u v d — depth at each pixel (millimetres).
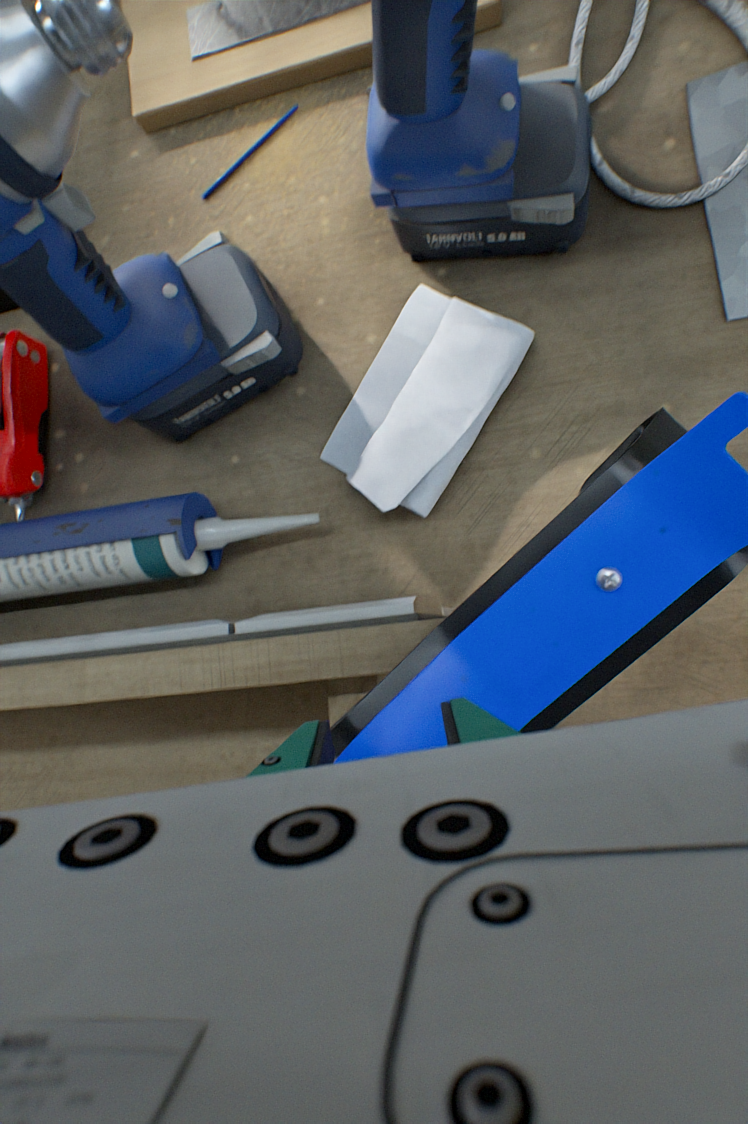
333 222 452
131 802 65
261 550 443
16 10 225
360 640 253
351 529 430
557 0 429
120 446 475
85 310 339
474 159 344
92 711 462
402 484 400
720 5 400
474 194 365
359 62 452
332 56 445
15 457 455
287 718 429
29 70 229
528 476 407
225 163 476
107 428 479
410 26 283
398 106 328
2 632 485
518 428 411
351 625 259
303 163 461
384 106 334
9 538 429
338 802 58
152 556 408
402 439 405
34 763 469
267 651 261
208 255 408
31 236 285
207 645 267
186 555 403
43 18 232
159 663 271
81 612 471
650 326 398
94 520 417
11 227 276
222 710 440
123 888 51
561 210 363
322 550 434
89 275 325
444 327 401
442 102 326
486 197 367
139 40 481
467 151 343
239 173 473
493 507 410
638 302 401
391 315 437
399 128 343
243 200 470
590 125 376
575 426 403
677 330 395
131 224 490
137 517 409
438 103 326
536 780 56
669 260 399
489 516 411
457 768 61
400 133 344
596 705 387
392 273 439
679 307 395
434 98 322
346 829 53
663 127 407
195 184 480
